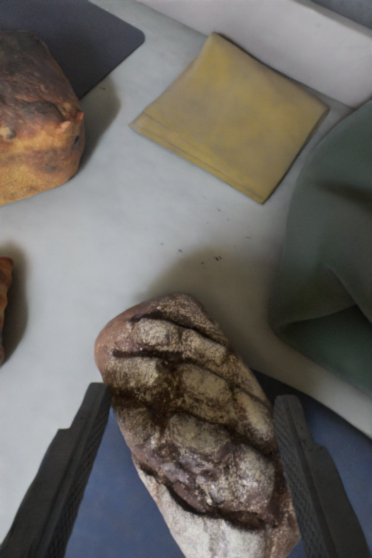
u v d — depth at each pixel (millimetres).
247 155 419
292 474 187
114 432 303
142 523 282
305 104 436
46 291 342
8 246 354
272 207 405
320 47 437
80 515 279
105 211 380
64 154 343
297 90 445
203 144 418
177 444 215
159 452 216
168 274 362
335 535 145
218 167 410
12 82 307
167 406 224
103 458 295
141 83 451
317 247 287
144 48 474
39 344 324
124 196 389
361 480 311
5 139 303
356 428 326
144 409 217
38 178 354
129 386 225
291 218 350
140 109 436
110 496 286
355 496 306
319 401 333
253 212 400
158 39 483
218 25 476
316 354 332
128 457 298
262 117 431
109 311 342
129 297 349
